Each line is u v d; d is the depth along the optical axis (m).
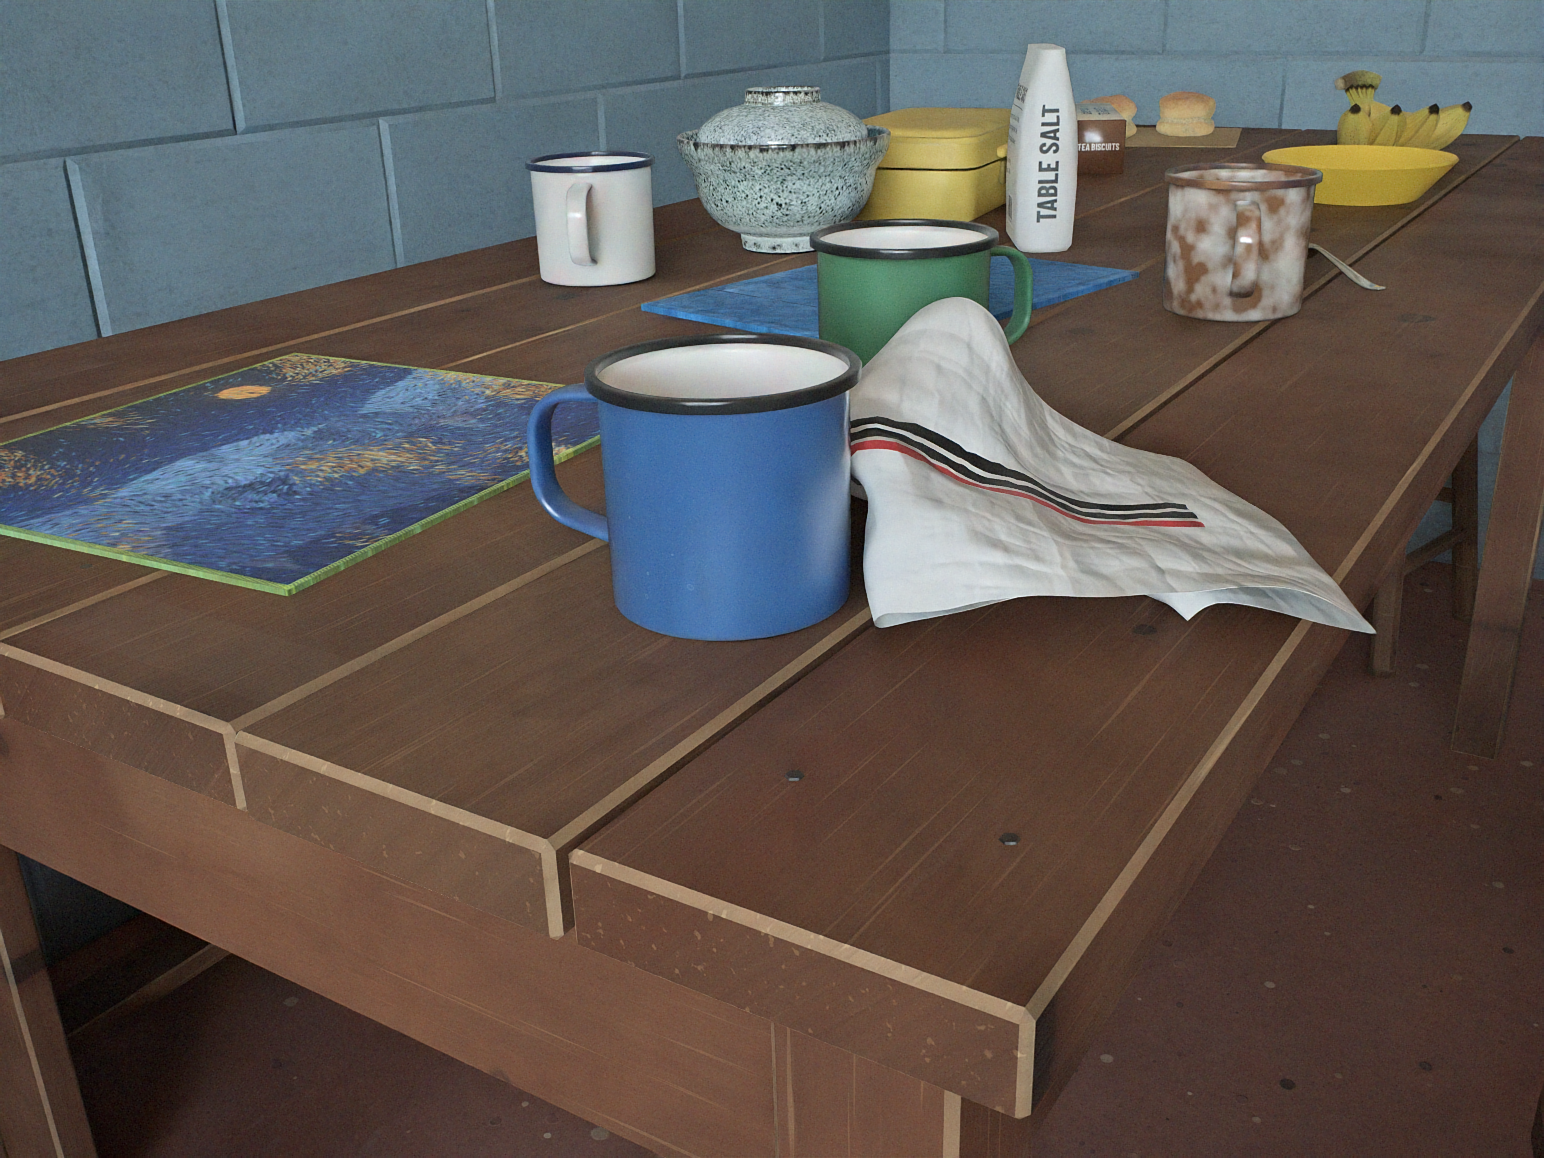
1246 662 0.443
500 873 0.372
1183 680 0.433
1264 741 0.444
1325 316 0.864
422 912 0.459
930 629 0.471
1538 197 1.257
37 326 1.394
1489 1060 1.354
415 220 1.772
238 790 0.430
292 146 1.602
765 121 1.043
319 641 0.473
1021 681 0.435
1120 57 2.458
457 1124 1.313
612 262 0.995
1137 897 0.350
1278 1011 1.425
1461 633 2.203
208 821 0.510
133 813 0.536
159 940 1.374
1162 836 0.361
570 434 0.671
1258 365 0.765
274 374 0.789
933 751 0.398
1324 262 1.012
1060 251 1.076
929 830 0.362
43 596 0.515
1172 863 0.374
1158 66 2.428
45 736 0.552
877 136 1.055
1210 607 0.481
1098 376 0.750
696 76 2.195
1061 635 0.464
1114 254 1.061
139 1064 1.397
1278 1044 1.382
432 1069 1.380
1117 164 1.455
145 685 0.447
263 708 0.432
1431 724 1.946
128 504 0.596
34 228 1.374
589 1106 0.447
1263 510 0.564
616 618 0.484
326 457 0.648
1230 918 1.565
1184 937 1.536
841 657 0.454
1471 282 0.942
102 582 0.526
